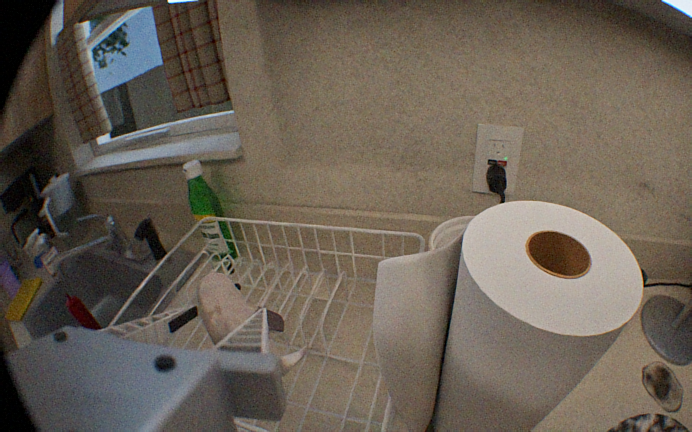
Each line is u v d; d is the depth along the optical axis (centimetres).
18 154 61.5
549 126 39.4
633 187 40.5
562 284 14.8
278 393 8.1
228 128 61.6
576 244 17.6
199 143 58.0
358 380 39.1
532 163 43.6
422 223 52.3
